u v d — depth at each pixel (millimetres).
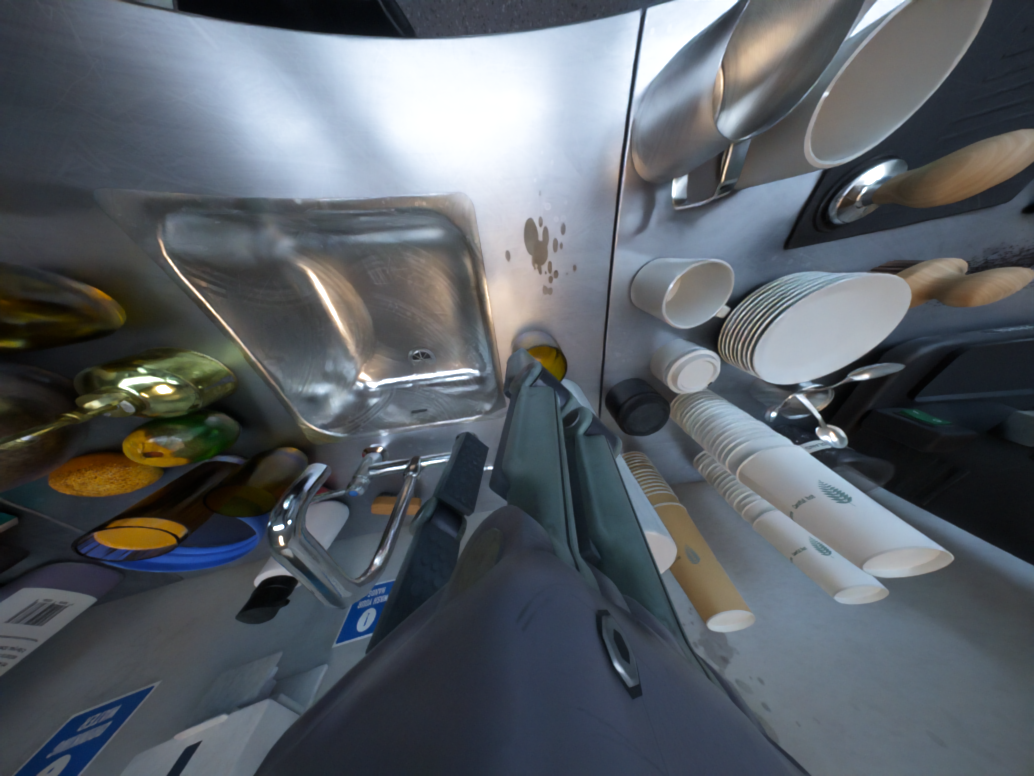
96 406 312
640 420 445
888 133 266
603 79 289
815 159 266
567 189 327
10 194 308
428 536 96
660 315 334
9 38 269
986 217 408
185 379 359
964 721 415
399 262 478
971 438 464
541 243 352
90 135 289
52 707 522
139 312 358
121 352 380
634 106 301
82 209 313
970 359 471
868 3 276
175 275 339
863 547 299
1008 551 470
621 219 349
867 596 432
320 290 487
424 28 865
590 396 493
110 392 333
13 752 495
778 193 359
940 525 594
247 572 621
